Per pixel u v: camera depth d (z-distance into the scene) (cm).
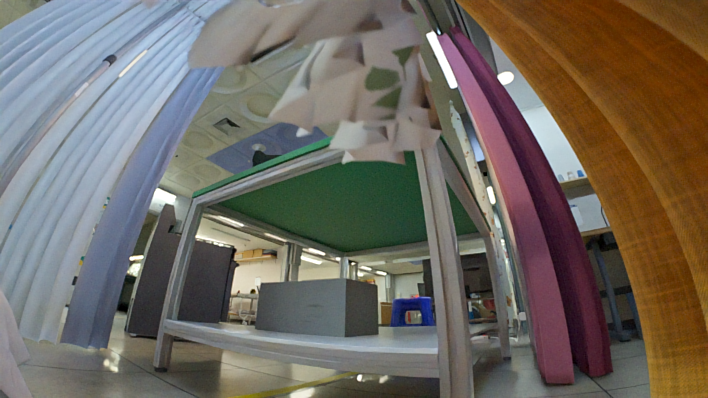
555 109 18.0
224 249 215.0
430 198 56.0
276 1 14.4
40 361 49.0
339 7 11.4
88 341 78.1
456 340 39.5
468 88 137.3
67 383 41.7
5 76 69.0
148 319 153.9
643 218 11.4
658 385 7.5
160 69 149.6
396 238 169.2
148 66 142.2
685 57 6.5
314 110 14.8
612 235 125.0
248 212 133.1
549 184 93.4
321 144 83.6
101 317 89.2
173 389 59.9
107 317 92.9
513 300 223.3
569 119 16.9
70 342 76.7
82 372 53.1
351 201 119.4
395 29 18.3
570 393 50.6
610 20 9.4
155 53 147.6
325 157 81.2
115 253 106.2
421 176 59.8
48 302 73.3
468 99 134.9
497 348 160.1
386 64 16.1
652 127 7.4
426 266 331.8
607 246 132.3
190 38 176.7
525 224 89.4
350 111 13.8
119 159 120.3
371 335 79.7
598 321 63.3
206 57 11.6
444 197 54.4
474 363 116.2
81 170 101.4
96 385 47.0
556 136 223.4
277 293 92.0
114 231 108.3
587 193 187.3
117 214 113.2
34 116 84.4
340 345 49.3
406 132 17.2
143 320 151.5
